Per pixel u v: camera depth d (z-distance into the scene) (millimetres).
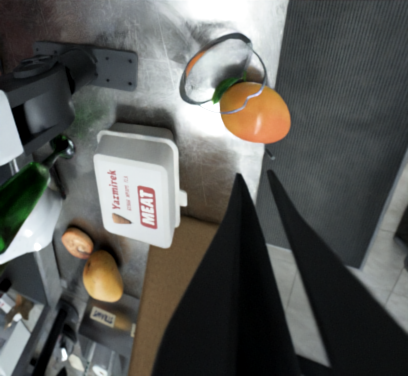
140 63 281
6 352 603
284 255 1367
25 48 334
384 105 970
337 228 1207
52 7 297
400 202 1068
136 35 271
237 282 52
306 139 1117
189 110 279
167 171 231
